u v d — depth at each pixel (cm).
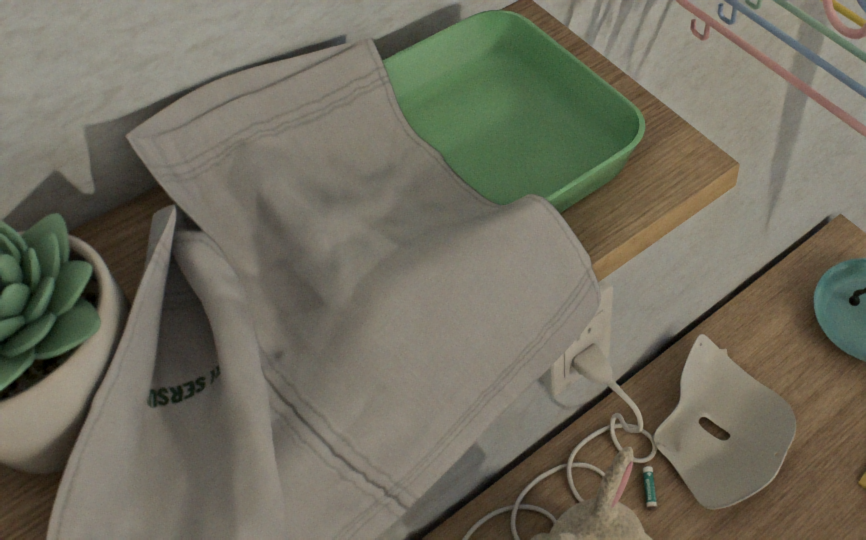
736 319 112.2
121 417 35.4
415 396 40.7
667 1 69.4
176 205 43.9
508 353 43.5
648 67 72.9
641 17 68.3
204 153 44.7
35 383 33.0
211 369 40.4
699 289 108.0
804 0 83.8
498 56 53.7
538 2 59.7
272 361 40.8
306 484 38.5
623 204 47.8
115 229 45.7
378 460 40.5
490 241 42.2
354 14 50.1
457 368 41.7
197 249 39.6
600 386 105.0
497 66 53.6
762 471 97.3
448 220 45.5
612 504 78.0
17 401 32.6
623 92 53.1
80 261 35.2
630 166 49.5
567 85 51.3
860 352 109.3
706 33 60.7
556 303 44.3
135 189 47.0
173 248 40.4
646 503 96.5
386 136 49.3
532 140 50.1
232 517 35.8
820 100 55.4
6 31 37.8
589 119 50.6
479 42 53.2
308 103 47.5
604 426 102.7
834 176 116.5
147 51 42.9
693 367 104.4
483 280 41.8
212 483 36.9
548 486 98.1
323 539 41.2
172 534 35.9
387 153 48.7
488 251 42.0
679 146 50.6
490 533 94.6
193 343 41.5
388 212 45.1
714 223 99.6
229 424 36.9
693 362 104.5
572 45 55.6
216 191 44.2
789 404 105.1
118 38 41.5
